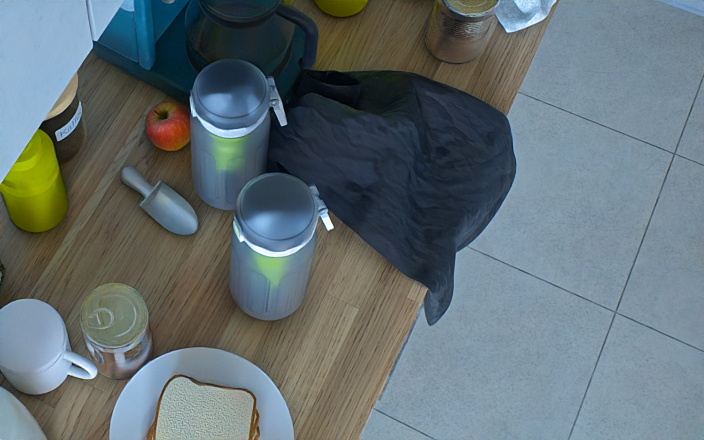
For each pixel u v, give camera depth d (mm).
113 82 1461
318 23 1483
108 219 1362
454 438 2089
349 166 1322
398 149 1318
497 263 2255
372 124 1316
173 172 1388
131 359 1211
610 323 2176
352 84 1391
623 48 2485
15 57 718
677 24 2506
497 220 2302
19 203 1289
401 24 1473
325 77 1420
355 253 1316
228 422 1180
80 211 1370
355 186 1318
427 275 1290
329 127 1316
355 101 1364
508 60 1433
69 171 1399
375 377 1241
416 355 2173
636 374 2123
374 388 1235
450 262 1309
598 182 2328
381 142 1315
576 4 2553
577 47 2495
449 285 1317
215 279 1313
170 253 1333
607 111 2409
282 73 1401
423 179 1348
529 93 2446
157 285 1314
